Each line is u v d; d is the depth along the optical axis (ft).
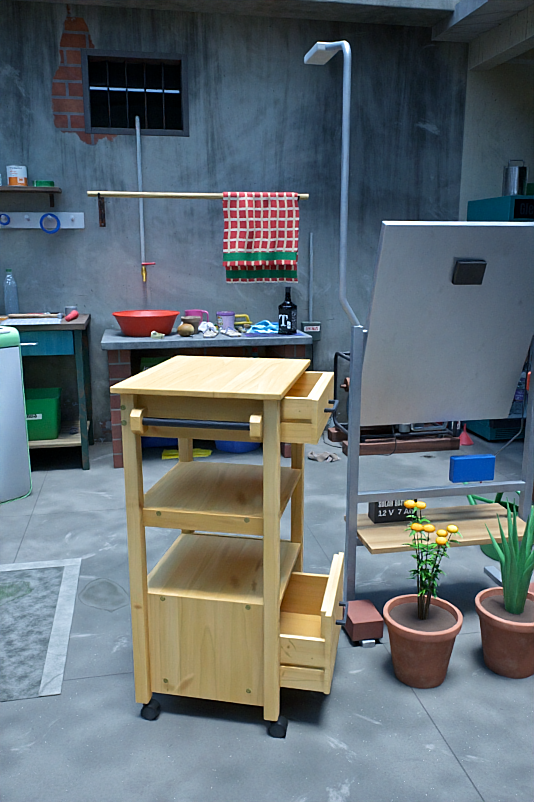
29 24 12.250
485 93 14.125
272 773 5.214
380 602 7.738
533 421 7.343
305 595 6.628
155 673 5.778
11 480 10.800
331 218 14.077
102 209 13.162
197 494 5.760
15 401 10.657
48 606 7.648
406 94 13.817
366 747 5.485
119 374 12.117
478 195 14.580
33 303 13.312
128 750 5.456
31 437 12.366
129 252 13.450
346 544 7.286
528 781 5.133
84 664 6.588
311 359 14.664
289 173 13.712
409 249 6.343
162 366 6.001
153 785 5.099
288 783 5.117
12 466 10.779
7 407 10.566
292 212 12.878
